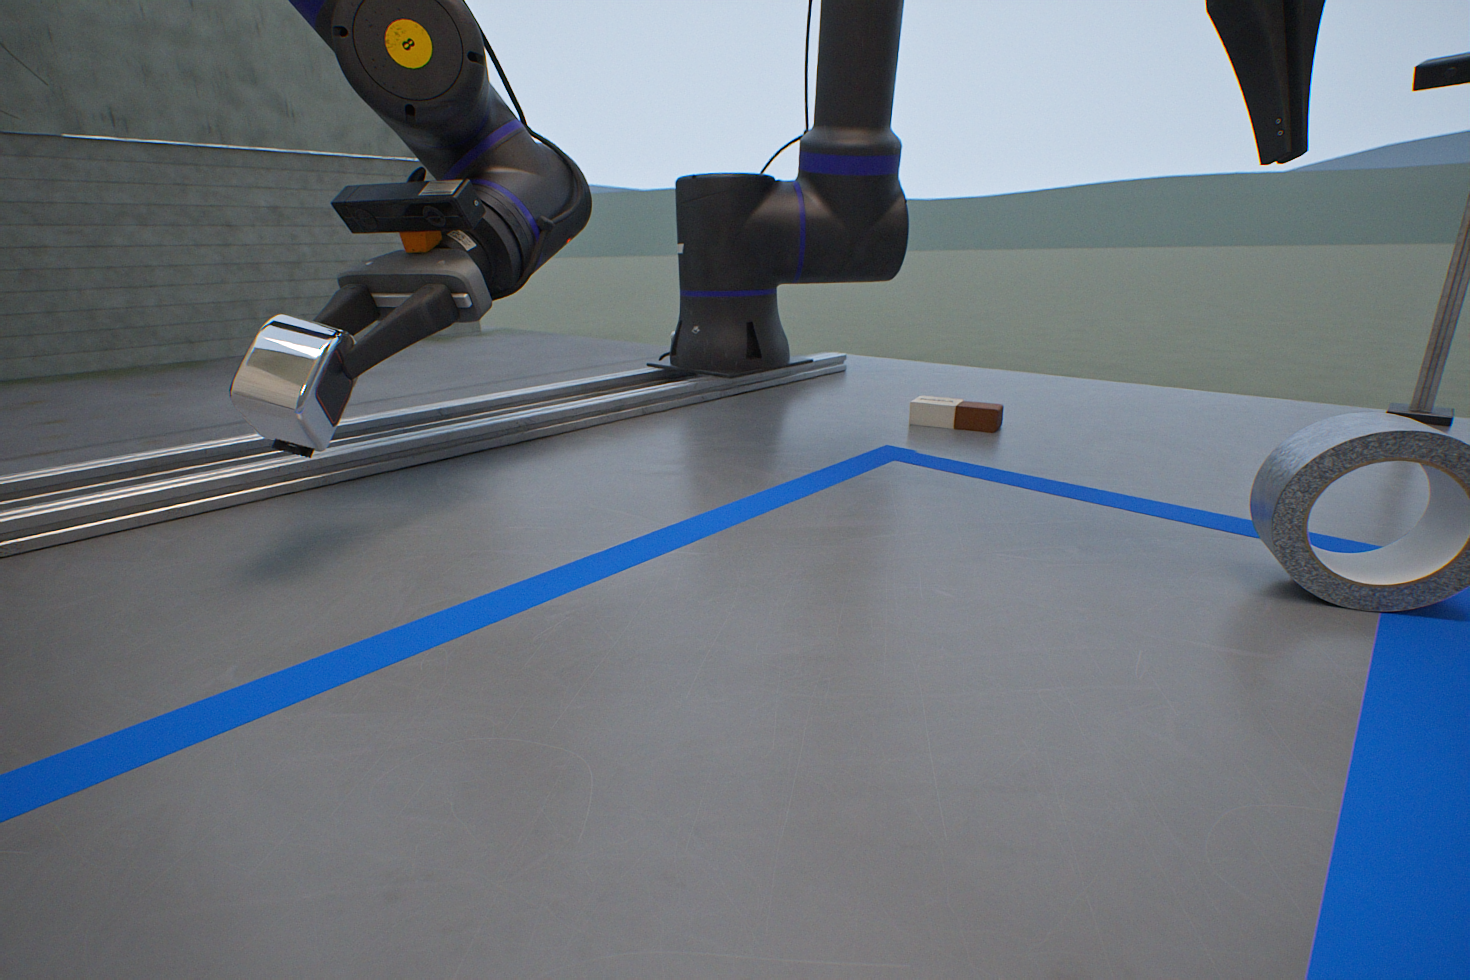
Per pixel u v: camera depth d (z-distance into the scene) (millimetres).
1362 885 246
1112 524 566
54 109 6575
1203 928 232
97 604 467
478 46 506
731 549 534
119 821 285
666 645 406
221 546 557
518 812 287
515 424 834
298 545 557
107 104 6823
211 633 428
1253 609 432
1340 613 425
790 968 222
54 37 6473
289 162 8019
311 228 8306
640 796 294
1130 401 999
